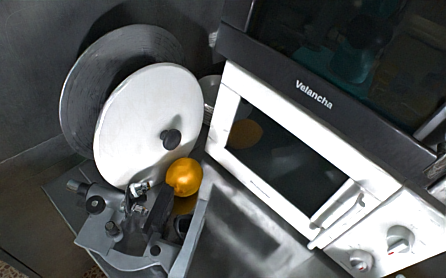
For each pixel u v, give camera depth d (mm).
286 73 353
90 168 519
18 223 532
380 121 303
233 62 438
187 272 430
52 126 463
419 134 280
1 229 504
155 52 453
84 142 435
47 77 398
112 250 394
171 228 487
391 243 362
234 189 583
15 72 354
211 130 559
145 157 458
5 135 397
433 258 579
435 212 320
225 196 565
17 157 439
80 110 393
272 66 361
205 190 563
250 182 555
